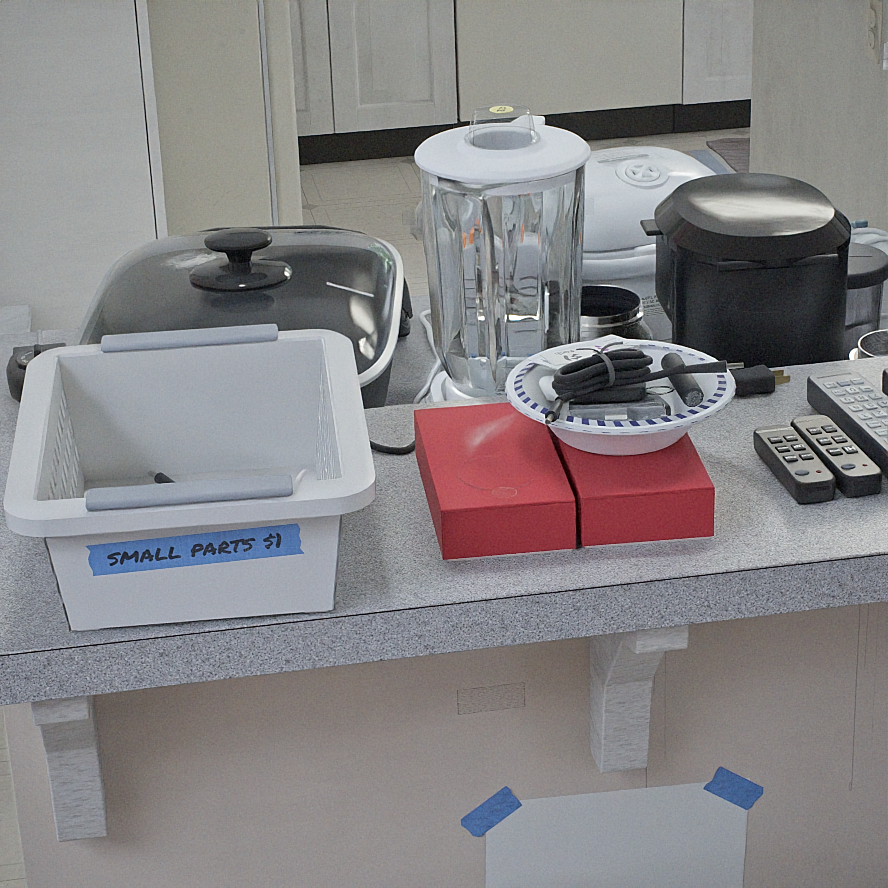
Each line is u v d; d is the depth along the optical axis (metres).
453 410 1.664
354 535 1.574
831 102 4.243
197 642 1.461
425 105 5.829
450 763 1.731
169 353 1.629
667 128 6.060
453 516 1.516
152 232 3.767
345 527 1.585
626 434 1.531
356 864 1.755
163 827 1.710
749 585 1.517
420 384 2.234
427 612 1.482
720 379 1.602
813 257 1.828
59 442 1.555
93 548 1.423
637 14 5.815
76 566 1.429
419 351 2.313
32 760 1.665
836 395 1.708
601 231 2.165
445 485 1.547
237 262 2.101
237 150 4.551
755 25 4.669
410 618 1.481
